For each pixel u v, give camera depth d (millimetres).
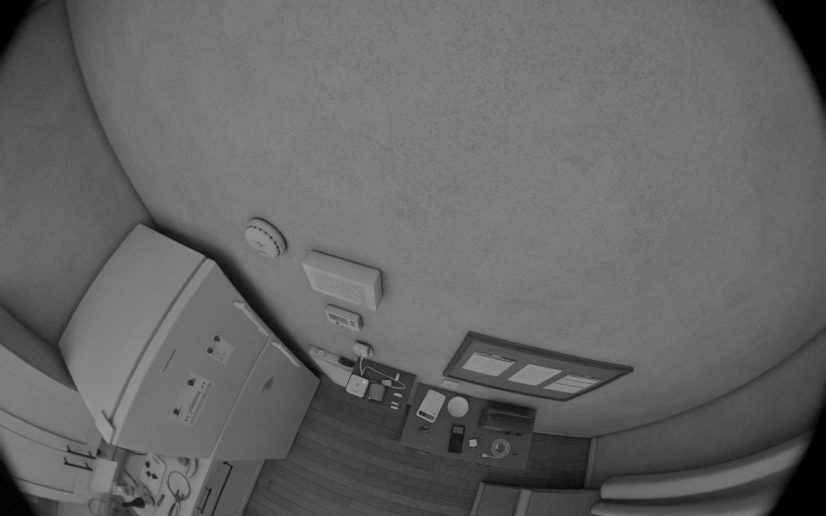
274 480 1487
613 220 332
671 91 167
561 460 1598
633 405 884
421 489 1539
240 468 1206
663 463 791
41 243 378
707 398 656
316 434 1781
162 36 271
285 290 944
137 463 727
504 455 1068
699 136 178
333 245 618
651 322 452
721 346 397
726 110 129
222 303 843
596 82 212
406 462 1680
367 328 945
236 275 1042
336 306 885
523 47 219
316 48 283
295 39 276
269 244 637
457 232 466
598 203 324
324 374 2108
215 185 592
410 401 1893
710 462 450
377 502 1462
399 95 313
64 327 503
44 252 397
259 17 251
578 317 530
